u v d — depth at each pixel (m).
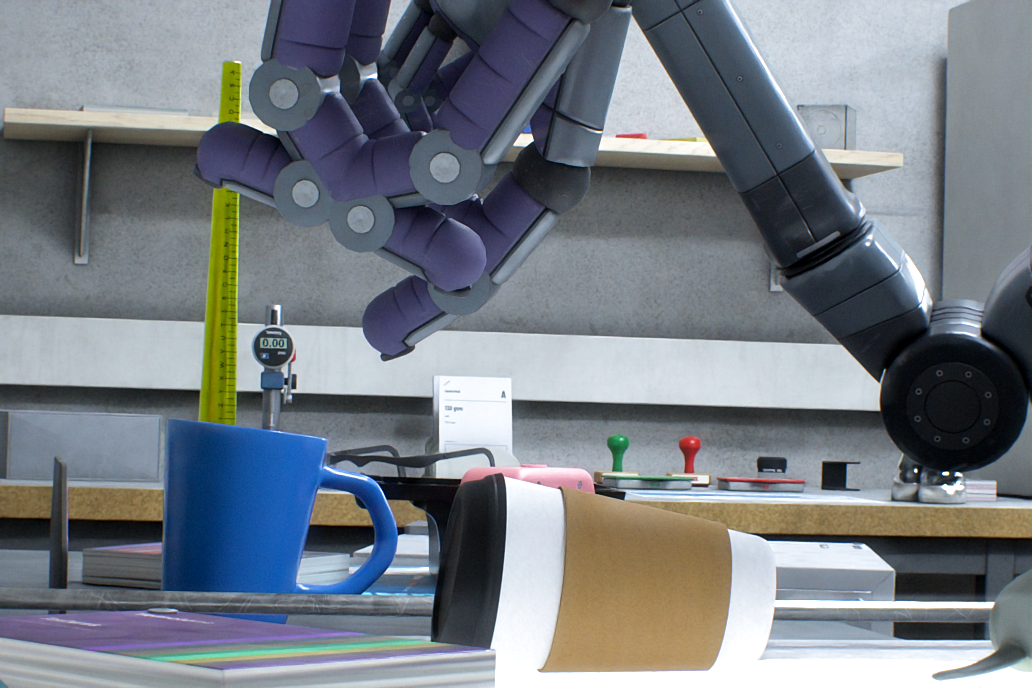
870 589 2.205
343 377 3.702
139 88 3.698
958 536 3.179
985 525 3.186
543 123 0.728
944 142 3.944
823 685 0.823
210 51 3.720
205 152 0.707
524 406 3.806
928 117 3.939
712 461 3.863
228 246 1.496
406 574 1.893
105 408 3.683
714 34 1.735
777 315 3.886
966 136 3.790
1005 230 3.629
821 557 2.369
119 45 3.693
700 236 3.863
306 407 3.741
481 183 0.695
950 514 3.177
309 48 0.692
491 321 3.798
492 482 0.824
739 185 1.761
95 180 3.684
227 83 1.500
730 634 0.824
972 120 3.768
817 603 0.963
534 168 0.732
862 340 1.772
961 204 3.803
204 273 3.714
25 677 0.705
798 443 3.890
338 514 3.024
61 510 1.117
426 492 1.741
